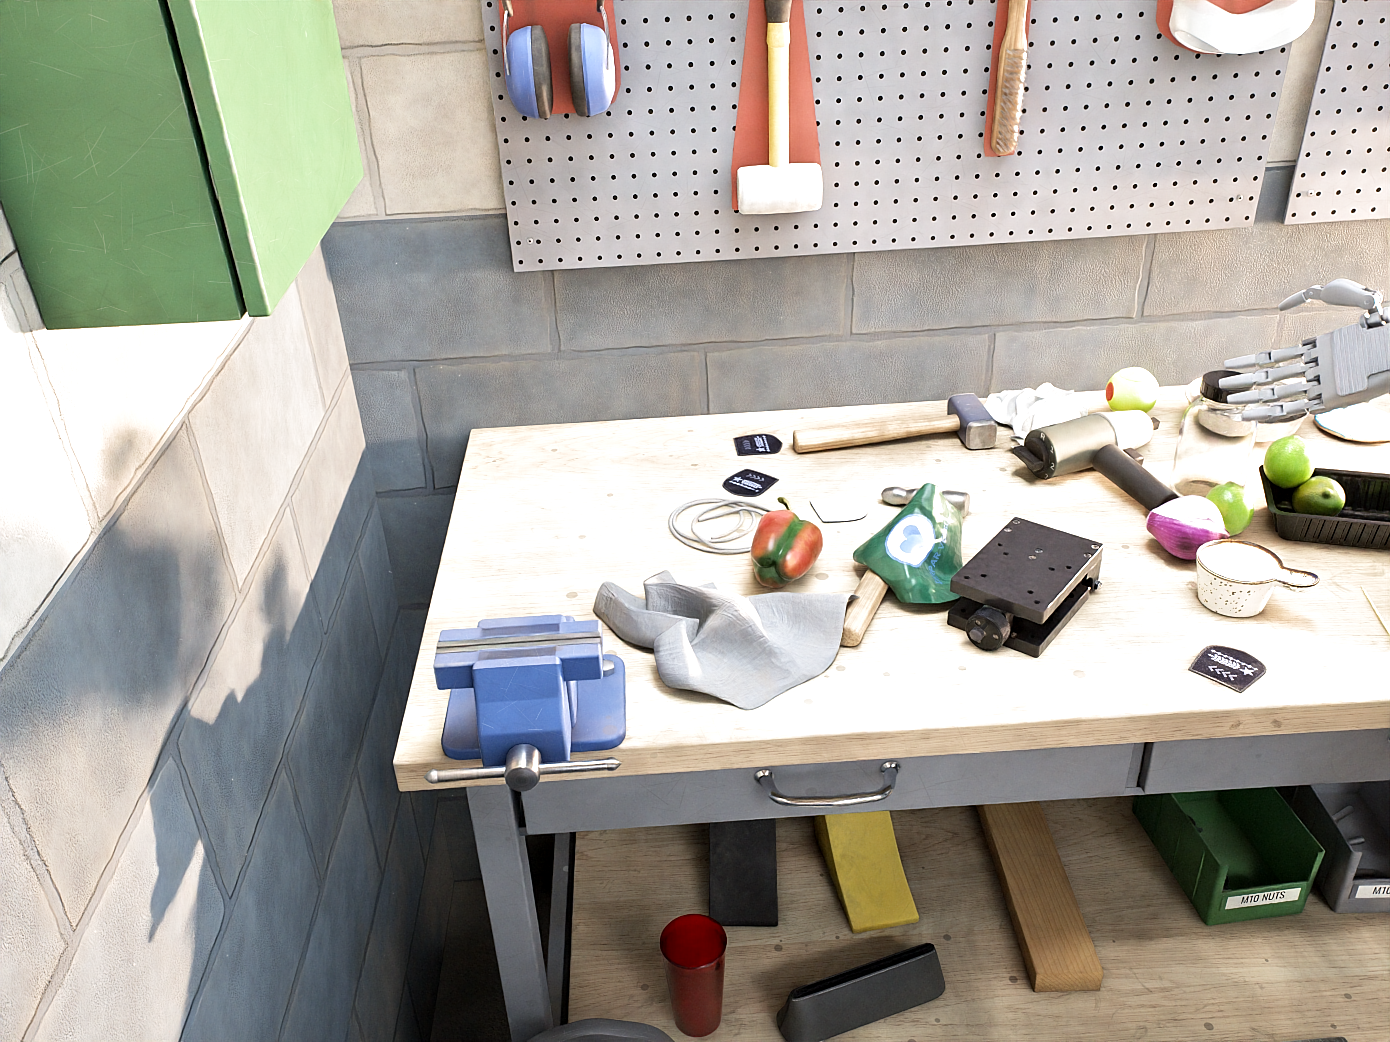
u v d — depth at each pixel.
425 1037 1.839
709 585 1.269
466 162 1.491
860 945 1.689
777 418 1.662
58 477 0.825
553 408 1.670
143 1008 0.907
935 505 1.293
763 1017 1.597
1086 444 1.458
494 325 1.603
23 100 0.742
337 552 1.505
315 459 1.435
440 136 1.473
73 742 0.824
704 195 1.503
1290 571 1.208
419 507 1.741
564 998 1.684
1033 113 1.473
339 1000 1.404
